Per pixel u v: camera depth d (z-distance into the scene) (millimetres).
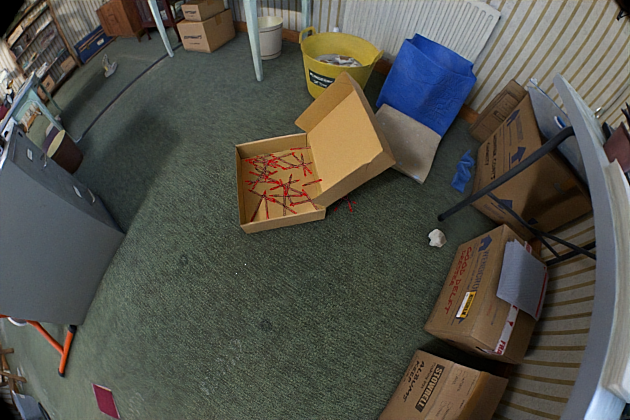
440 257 868
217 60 1252
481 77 907
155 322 683
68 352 504
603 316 82
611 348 54
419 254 867
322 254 841
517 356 454
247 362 679
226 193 899
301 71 1218
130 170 907
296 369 686
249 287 777
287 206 897
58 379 392
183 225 835
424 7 737
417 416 461
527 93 670
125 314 670
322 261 832
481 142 1136
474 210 963
